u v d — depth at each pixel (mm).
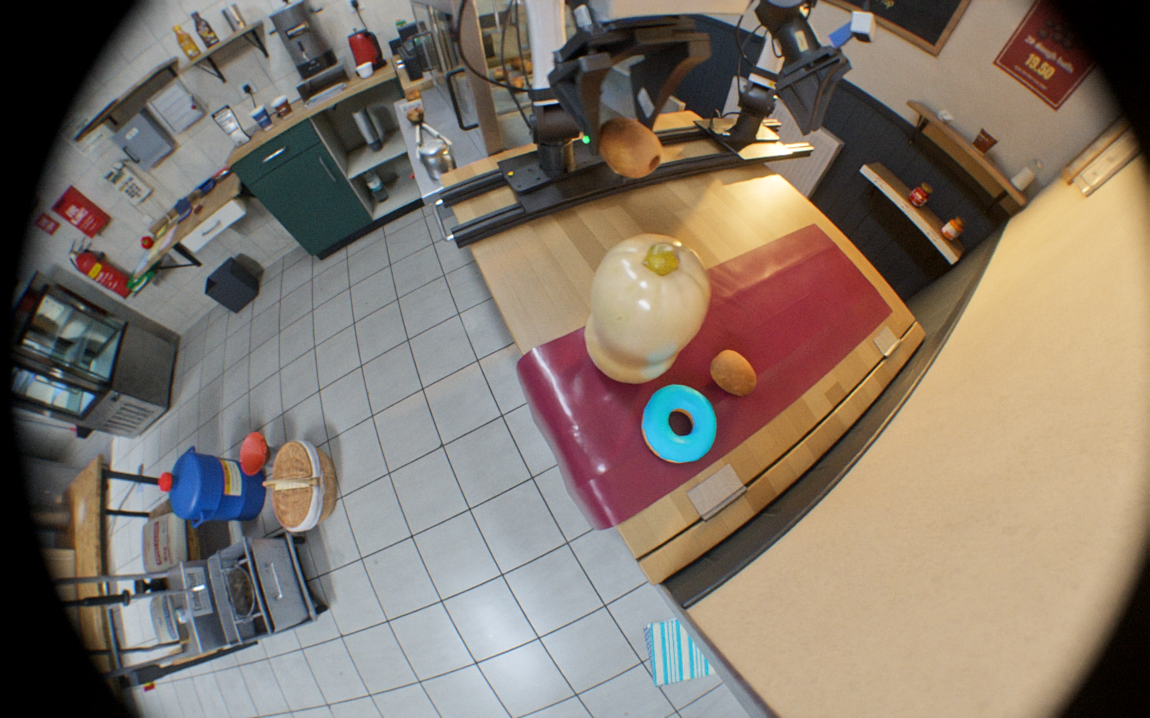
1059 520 54
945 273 937
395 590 1004
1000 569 66
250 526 1021
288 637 832
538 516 1167
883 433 303
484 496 1190
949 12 410
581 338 446
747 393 392
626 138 230
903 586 108
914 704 50
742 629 169
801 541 233
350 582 993
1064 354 108
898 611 96
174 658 360
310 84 1005
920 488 167
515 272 492
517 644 955
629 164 242
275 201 1159
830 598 143
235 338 1449
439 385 1371
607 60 149
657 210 558
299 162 1099
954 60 515
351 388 1349
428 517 1141
